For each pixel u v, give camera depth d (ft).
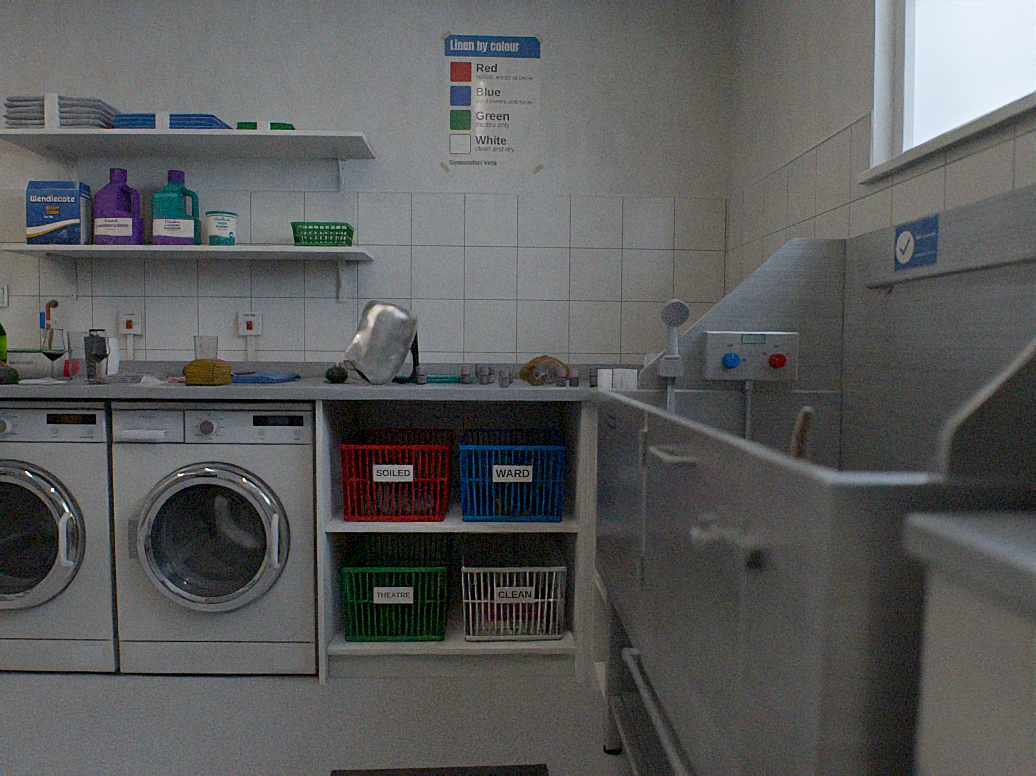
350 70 8.862
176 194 8.413
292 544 7.182
